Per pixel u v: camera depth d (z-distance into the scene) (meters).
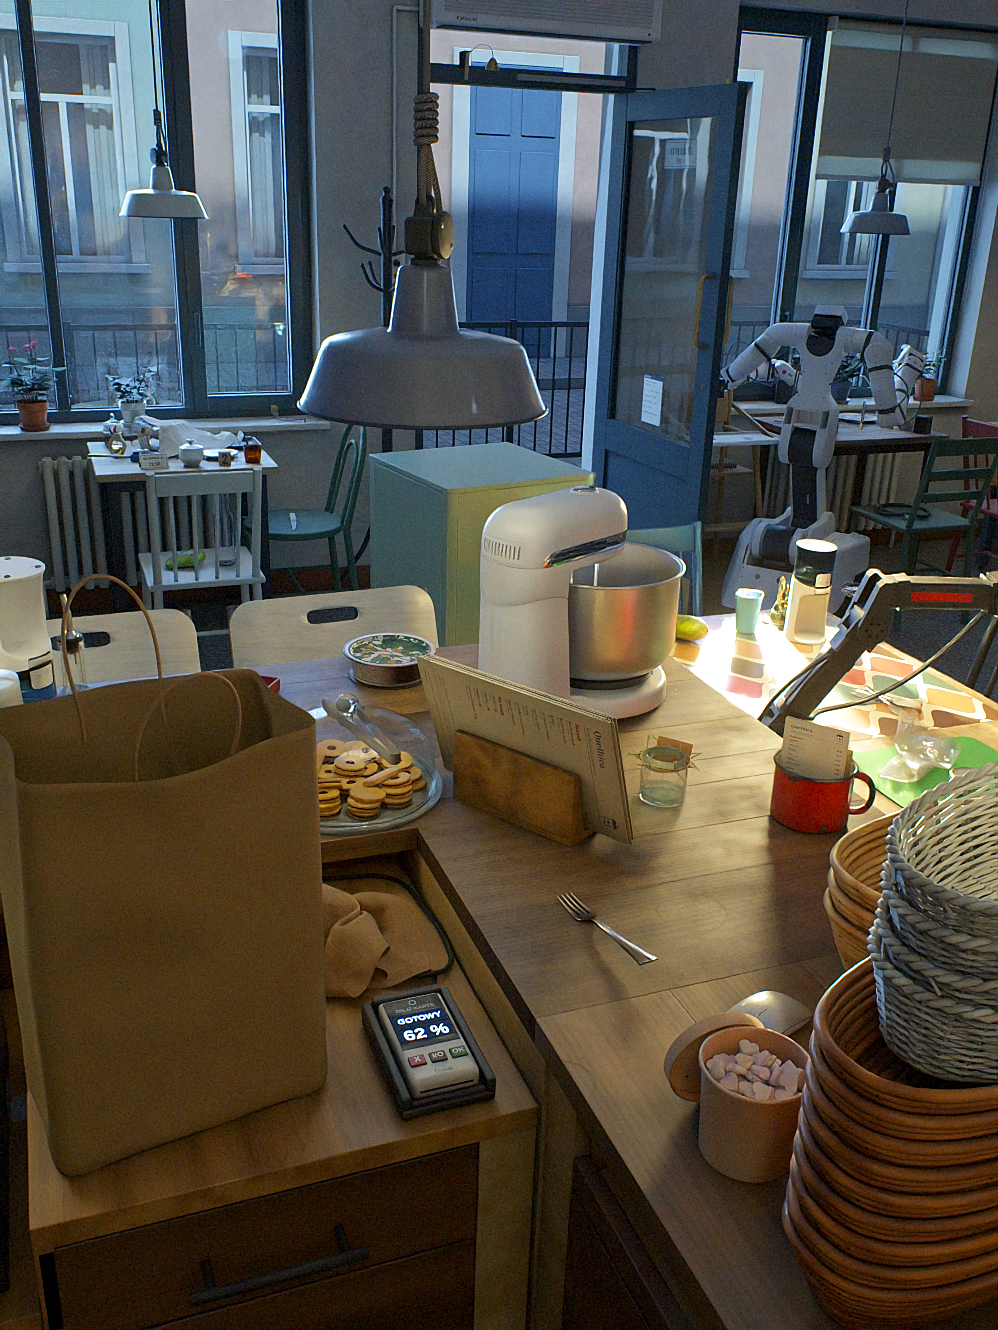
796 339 5.041
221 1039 1.153
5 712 1.101
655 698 1.944
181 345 5.138
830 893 1.261
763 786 1.717
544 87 5.162
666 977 1.292
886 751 2.387
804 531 5.056
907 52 5.810
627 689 1.937
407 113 4.986
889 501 6.445
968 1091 0.780
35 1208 1.085
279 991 1.167
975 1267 0.846
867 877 1.314
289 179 5.032
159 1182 1.117
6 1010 1.493
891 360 4.909
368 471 5.476
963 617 5.434
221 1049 1.157
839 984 0.878
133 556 5.137
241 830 1.076
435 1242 1.246
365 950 1.363
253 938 1.132
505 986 1.301
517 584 1.760
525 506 1.774
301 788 1.095
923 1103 0.783
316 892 1.146
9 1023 1.471
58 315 4.929
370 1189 1.189
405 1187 1.204
